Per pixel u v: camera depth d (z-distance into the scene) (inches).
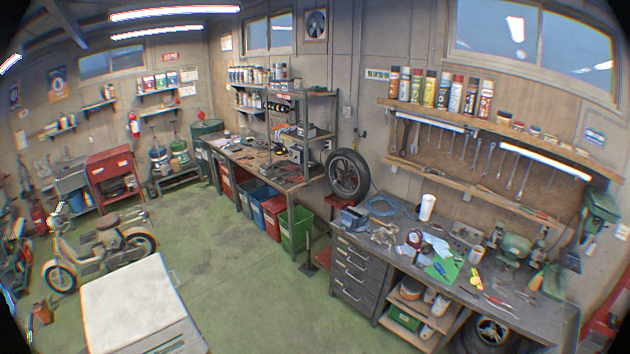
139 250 80.21
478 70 47.10
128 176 121.04
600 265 31.08
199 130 142.35
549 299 35.05
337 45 73.77
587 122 30.75
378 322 69.69
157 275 34.80
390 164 75.00
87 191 110.08
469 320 52.64
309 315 72.66
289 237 89.81
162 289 32.42
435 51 52.90
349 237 60.72
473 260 47.34
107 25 86.50
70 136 95.75
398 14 55.71
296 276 87.80
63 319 48.36
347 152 73.29
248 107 117.70
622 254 24.45
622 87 19.53
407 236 55.32
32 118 70.83
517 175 46.87
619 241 25.88
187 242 100.80
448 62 51.71
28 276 54.72
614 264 26.76
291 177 86.57
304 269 90.69
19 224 62.57
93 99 100.91
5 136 53.64
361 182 72.22
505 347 41.82
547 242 44.14
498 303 38.08
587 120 30.63
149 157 140.06
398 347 60.97
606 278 28.76
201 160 152.11
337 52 74.81
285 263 93.64
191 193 139.10
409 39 56.35
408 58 58.66
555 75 35.43
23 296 42.25
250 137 125.99
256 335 64.91
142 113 126.89
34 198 80.63
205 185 148.36
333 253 69.97
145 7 53.42
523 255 42.89
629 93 17.78
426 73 56.90
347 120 81.81
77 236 92.13
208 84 153.50
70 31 46.09
